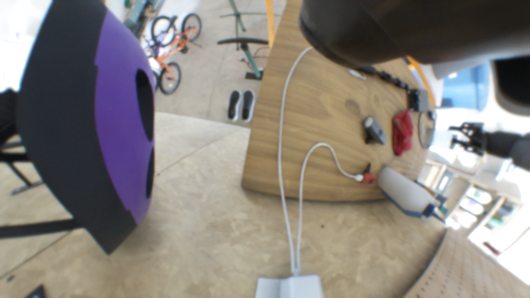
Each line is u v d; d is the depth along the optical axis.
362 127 0.196
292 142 0.219
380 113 0.178
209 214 0.161
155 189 0.146
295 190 0.246
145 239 0.053
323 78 0.181
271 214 0.203
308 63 0.175
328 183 0.237
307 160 0.226
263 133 0.219
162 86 0.700
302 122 0.208
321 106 0.197
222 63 0.928
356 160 0.217
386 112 0.173
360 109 0.186
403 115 0.146
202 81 0.989
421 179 0.488
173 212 0.126
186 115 1.099
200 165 0.306
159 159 0.244
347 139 0.207
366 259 0.069
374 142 0.200
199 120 0.990
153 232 0.070
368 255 0.075
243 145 0.581
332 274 0.065
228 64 0.930
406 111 0.146
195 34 0.736
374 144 0.201
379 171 0.218
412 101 0.123
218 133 0.690
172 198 0.153
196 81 0.990
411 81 0.116
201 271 0.058
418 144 0.167
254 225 0.167
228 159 0.396
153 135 0.079
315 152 0.220
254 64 0.629
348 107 0.189
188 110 1.083
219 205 0.192
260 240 0.137
